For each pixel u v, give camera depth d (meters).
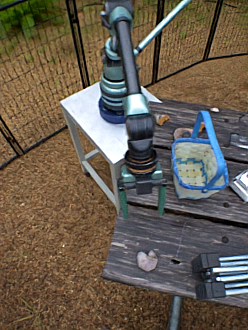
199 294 0.571
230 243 0.672
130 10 0.491
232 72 2.277
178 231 0.695
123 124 1.000
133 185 0.490
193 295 0.602
